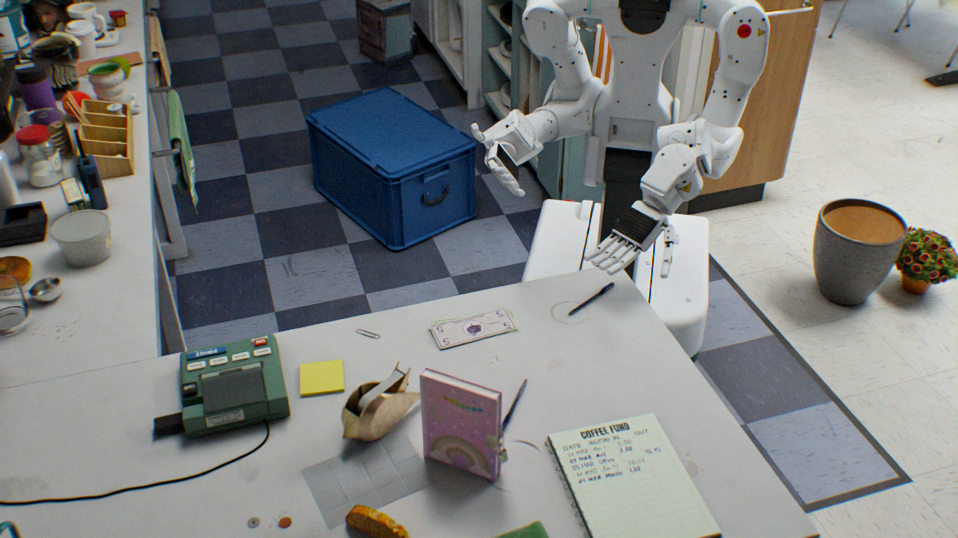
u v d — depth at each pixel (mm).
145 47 2799
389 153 3169
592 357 1633
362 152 3175
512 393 1560
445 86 4323
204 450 1457
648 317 1724
